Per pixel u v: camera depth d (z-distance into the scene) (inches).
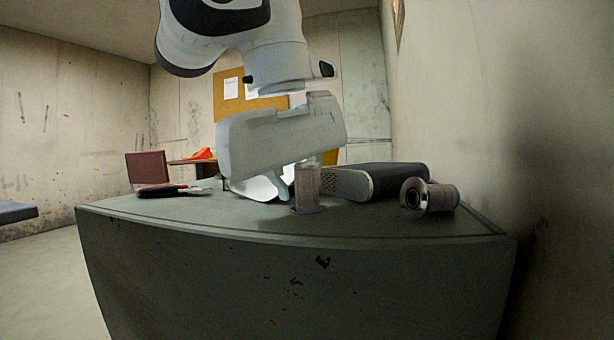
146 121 135.95
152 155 57.76
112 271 11.41
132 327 11.54
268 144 10.83
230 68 117.52
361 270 6.94
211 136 123.37
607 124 2.95
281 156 11.32
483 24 8.10
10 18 51.12
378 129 98.54
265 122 10.63
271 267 7.86
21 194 64.53
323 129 13.22
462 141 12.85
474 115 10.70
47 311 29.78
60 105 82.45
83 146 95.25
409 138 38.62
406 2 25.68
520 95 6.33
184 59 10.18
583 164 3.71
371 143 99.80
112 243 11.02
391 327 6.75
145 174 59.15
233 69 115.56
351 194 12.84
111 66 108.78
